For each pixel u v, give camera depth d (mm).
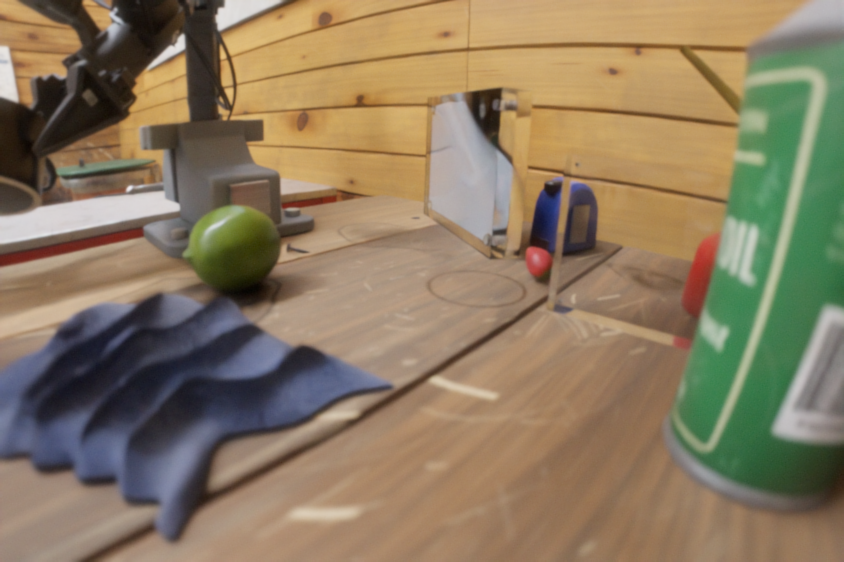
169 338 180
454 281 329
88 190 1338
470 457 150
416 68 669
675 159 447
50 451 118
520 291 313
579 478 137
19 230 475
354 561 105
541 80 537
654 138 458
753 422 110
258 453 146
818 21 84
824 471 104
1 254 424
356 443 156
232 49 1060
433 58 642
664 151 453
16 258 434
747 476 113
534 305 291
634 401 180
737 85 377
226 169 409
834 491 117
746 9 351
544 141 557
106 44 308
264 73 970
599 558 103
